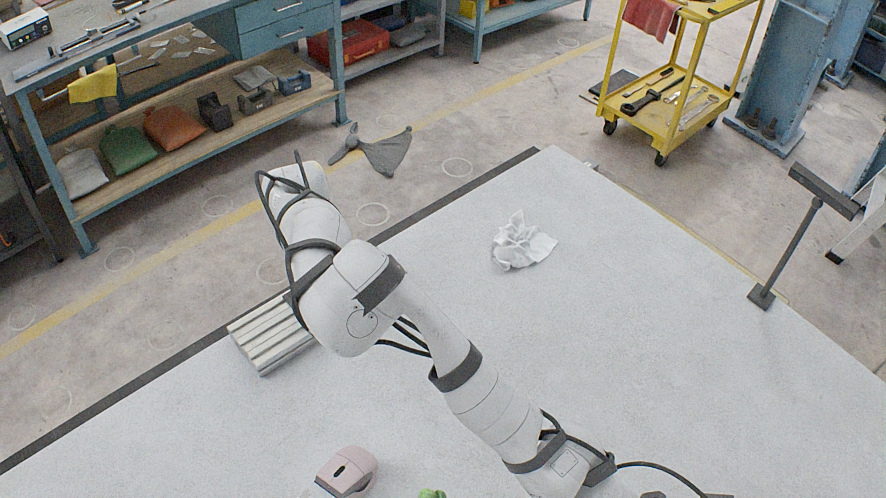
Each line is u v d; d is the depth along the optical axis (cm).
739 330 124.3
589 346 120.3
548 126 309.5
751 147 311.2
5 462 92.6
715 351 120.2
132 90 284.7
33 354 196.6
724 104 304.8
